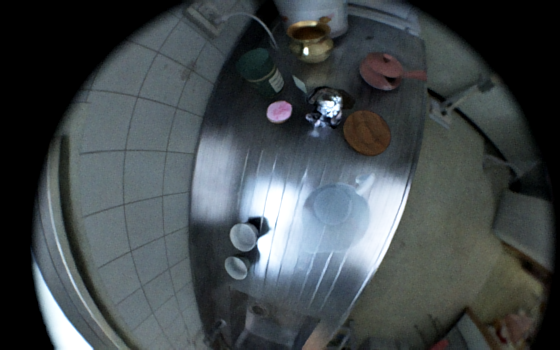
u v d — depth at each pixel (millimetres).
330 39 156
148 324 259
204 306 541
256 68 177
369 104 264
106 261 144
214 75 210
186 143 265
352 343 1185
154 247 272
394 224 350
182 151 265
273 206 406
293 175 369
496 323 916
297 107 304
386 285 1280
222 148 377
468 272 1011
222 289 559
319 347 570
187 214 362
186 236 382
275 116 314
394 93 231
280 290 495
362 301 1388
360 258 404
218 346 755
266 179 385
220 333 579
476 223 849
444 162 804
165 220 289
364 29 140
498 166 539
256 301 772
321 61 227
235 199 421
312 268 443
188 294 441
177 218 328
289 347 850
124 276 190
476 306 1078
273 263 465
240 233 434
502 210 612
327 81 261
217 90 243
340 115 270
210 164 366
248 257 477
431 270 1129
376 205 350
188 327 456
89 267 106
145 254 247
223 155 383
